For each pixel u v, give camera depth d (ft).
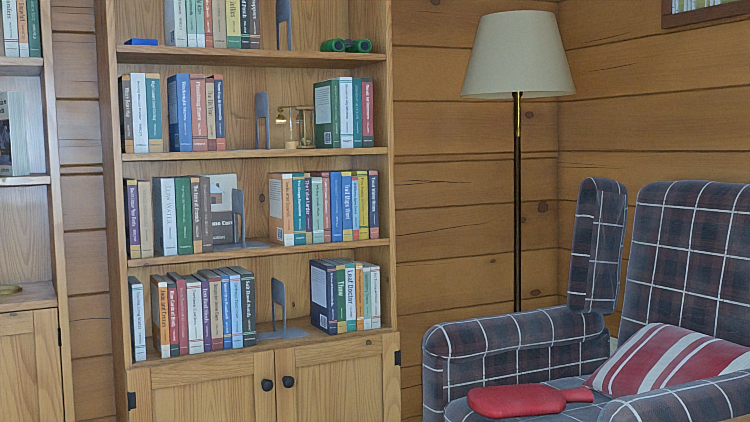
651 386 6.239
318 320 7.479
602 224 7.700
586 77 8.836
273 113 7.706
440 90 8.579
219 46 6.584
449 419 6.697
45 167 6.737
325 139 7.292
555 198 9.413
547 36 7.674
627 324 7.600
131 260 6.346
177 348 6.620
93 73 6.966
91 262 7.079
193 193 6.571
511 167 9.087
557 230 9.463
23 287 6.489
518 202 8.199
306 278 8.000
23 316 5.875
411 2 8.335
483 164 8.909
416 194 8.545
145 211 6.405
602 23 8.547
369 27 7.533
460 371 7.064
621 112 8.360
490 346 7.150
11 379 5.894
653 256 7.377
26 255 6.729
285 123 7.607
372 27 7.471
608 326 8.747
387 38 7.218
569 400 6.544
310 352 7.045
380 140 7.457
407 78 8.384
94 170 7.033
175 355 6.617
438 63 8.541
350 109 7.153
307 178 7.054
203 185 6.620
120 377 6.721
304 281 7.993
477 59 7.857
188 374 6.558
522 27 7.629
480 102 8.834
